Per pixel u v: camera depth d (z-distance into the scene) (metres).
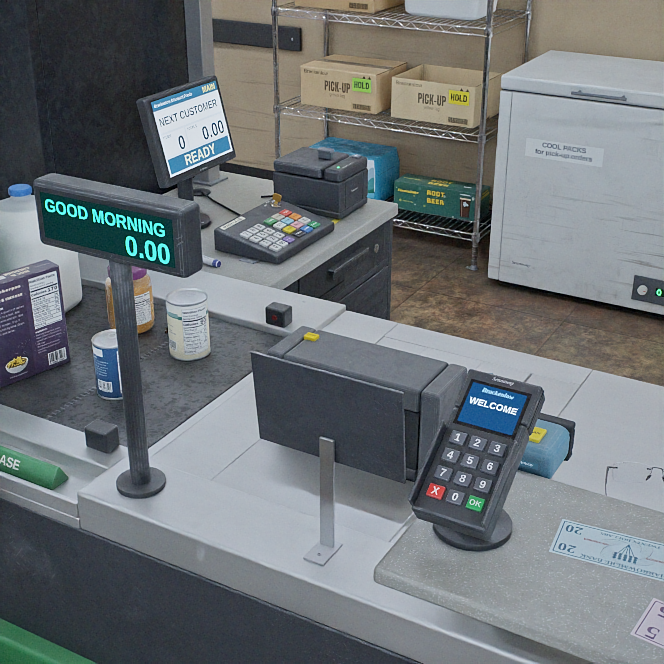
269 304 2.021
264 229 2.405
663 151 3.800
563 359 3.778
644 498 1.532
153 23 2.628
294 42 5.056
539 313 4.123
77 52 2.422
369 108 4.562
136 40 2.587
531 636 1.067
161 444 1.663
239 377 1.860
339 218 2.562
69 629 1.628
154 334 2.013
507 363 1.906
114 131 2.590
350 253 2.532
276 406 1.322
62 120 2.428
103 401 1.785
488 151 4.794
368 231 2.571
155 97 2.327
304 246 2.399
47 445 1.640
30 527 1.576
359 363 1.585
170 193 2.755
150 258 1.297
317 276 2.413
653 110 3.763
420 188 4.645
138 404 1.434
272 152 5.391
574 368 1.889
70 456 1.617
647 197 3.894
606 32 4.332
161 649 1.528
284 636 1.381
